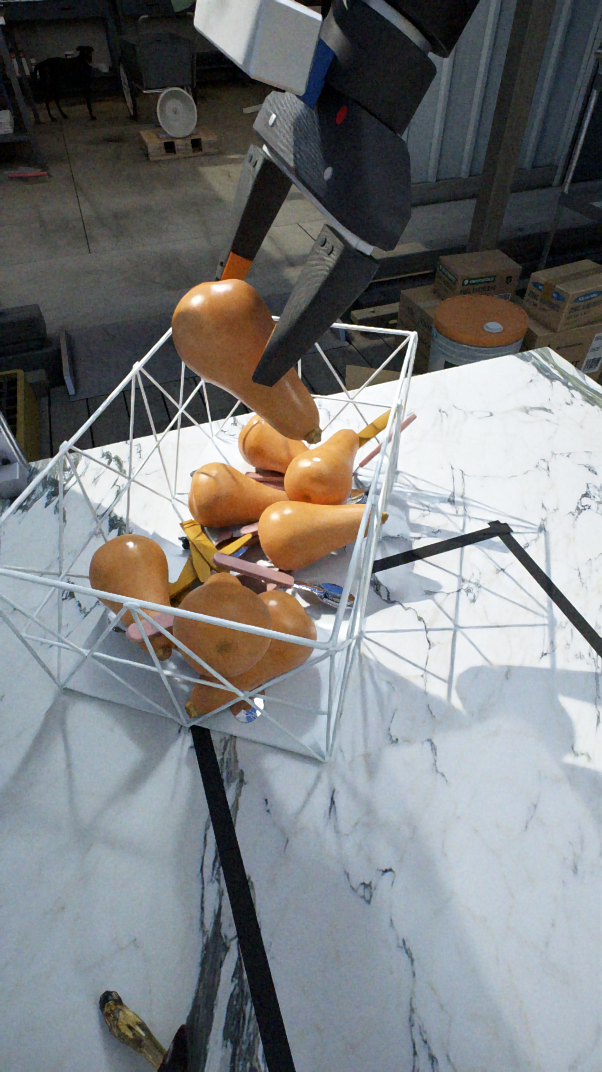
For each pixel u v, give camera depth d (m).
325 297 0.262
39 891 0.351
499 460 0.637
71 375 2.118
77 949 0.331
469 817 0.377
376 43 0.228
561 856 0.360
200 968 0.323
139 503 0.599
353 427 0.686
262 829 0.374
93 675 0.450
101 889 0.352
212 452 0.648
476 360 1.661
